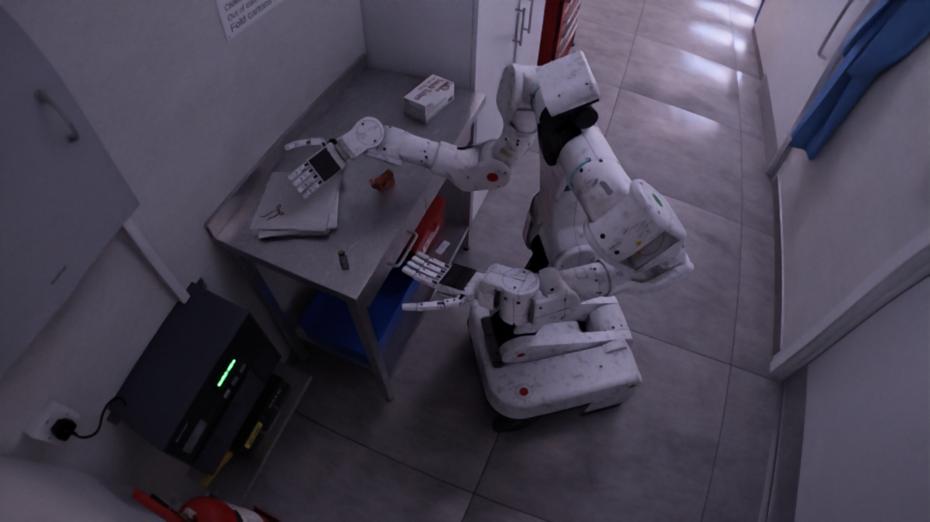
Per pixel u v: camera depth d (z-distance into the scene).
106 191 0.769
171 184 1.068
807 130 2.026
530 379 1.611
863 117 1.686
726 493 1.692
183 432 1.049
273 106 1.350
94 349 0.948
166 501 1.305
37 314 0.679
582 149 0.855
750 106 3.209
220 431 1.190
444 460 1.805
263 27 1.166
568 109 0.815
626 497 1.712
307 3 1.293
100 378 0.984
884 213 1.403
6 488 0.660
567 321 1.827
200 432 1.121
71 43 0.674
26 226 0.620
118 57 0.779
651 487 1.730
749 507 1.648
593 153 0.842
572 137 0.874
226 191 1.285
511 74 1.052
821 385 1.621
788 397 1.866
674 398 1.948
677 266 0.992
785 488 1.576
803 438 1.605
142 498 0.775
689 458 1.792
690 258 2.376
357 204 1.355
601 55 3.453
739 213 2.568
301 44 1.354
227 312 1.204
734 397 1.940
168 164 1.035
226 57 1.085
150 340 1.144
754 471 1.737
